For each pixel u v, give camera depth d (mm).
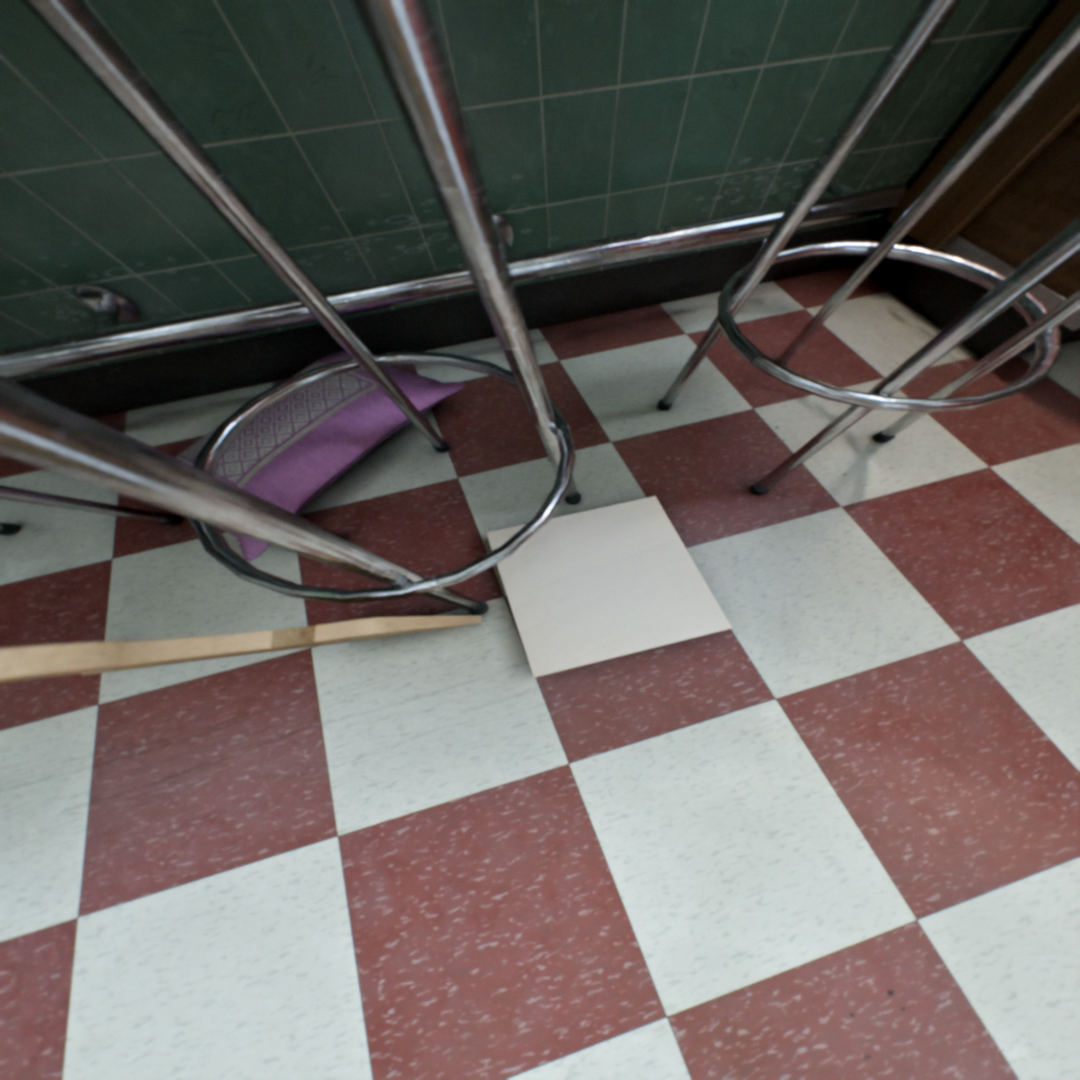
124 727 425
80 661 127
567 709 421
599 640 424
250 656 455
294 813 385
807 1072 302
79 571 510
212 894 359
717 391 624
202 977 334
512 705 424
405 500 547
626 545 474
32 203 371
